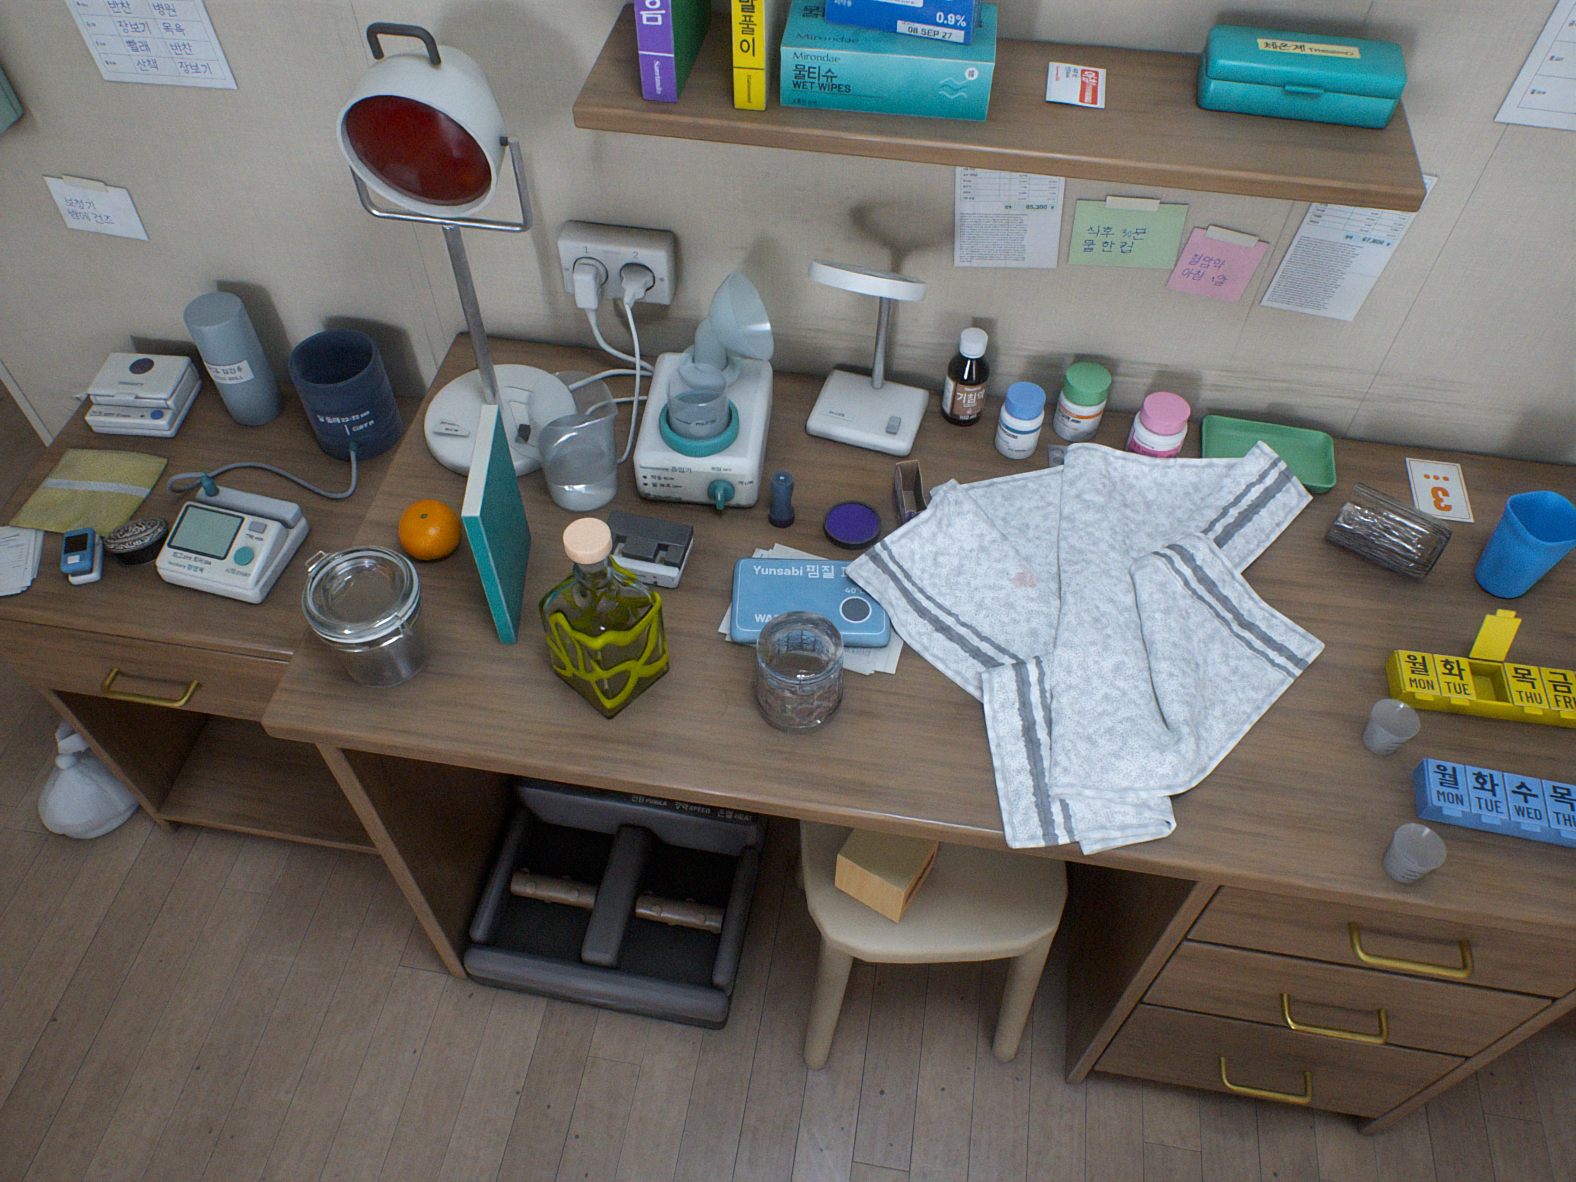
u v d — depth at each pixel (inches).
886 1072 64.46
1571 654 46.04
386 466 58.16
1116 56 41.09
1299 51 37.91
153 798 69.95
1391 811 41.90
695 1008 63.42
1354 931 44.11
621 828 68.88
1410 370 50.02
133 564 54.10
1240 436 52.89
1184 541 47.37
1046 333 51.66
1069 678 43.92
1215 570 47.09
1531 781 41.48
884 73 37.73
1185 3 40.07
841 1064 64.70
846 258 50.35
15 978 67.28
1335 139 38.06
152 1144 62.03
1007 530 49.48
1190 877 41.24
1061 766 41.81
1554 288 45.98
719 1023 64.84
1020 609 46.53
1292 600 47.56
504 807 69.56
